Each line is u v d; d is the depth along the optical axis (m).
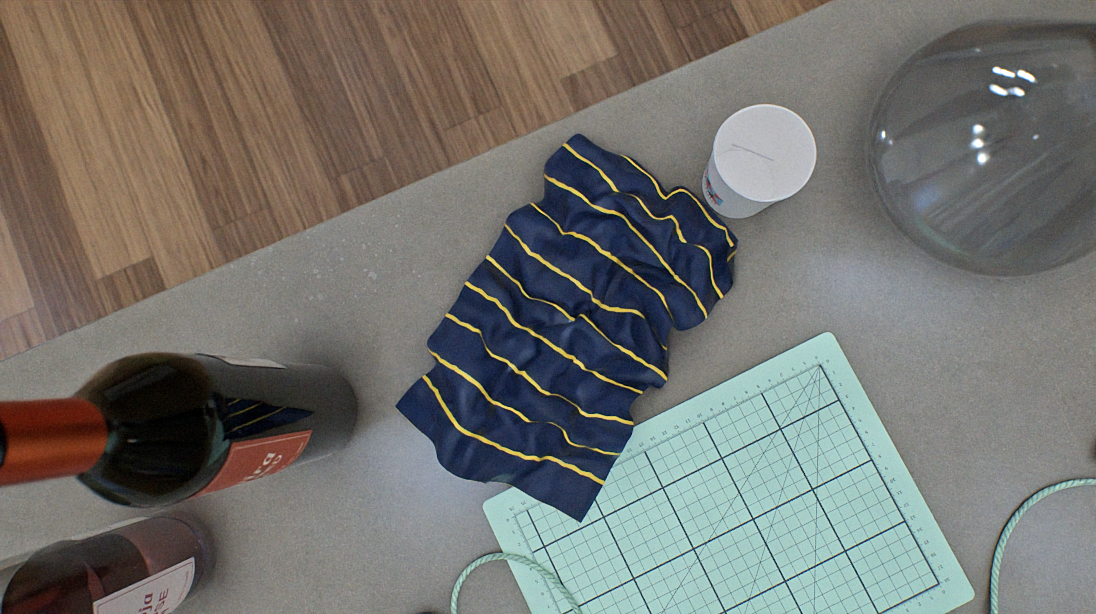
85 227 1.474
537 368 0.457
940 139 0.489
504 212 0.496
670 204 0.473
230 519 0.478
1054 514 0.457
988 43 0.495
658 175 0.494
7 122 1.509
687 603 0.457
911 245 0.481
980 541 0.457
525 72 1.474
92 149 1.494
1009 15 0.497
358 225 0.499
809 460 0.464
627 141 0.498
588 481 0.461
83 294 1.457
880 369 0.472
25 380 0.496
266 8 1.515
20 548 0.482
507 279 0.482
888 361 0.473
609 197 0.451
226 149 1.482
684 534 0.462
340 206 1.457
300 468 0.481
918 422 0.467
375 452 0.480
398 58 1.489
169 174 1.480
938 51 0.496
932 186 0.485
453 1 1.499
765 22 1.465
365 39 1.498
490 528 0.471
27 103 1.512
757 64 0.501
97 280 1.460
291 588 0.471
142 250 1.463
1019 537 0.456
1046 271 0.475
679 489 0.465
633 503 0.466
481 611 0.464
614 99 0.502
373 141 1.470
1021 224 0.480
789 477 0.463
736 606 0.455
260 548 0.475
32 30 1.532
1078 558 0.453
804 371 0.471
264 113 1.487
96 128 1.499
